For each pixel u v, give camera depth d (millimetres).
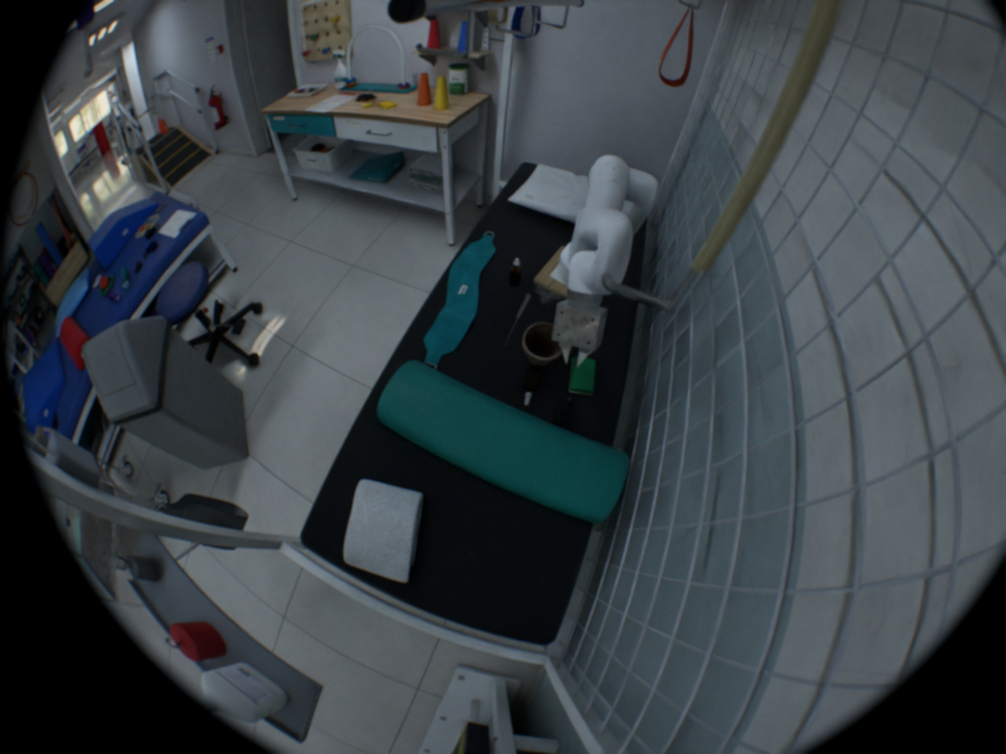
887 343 239
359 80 1742
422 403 729
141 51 1350
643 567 581
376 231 1986
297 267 1718
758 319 575
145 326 567
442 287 1075
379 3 1313
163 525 228
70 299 531
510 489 684
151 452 772
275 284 1615
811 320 407
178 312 868
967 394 105
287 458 1064
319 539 536
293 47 1558
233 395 1073
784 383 430
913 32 141
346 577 814
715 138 1125
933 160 174
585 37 1310
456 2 227
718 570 356
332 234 1925
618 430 1080
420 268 1839
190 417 693
